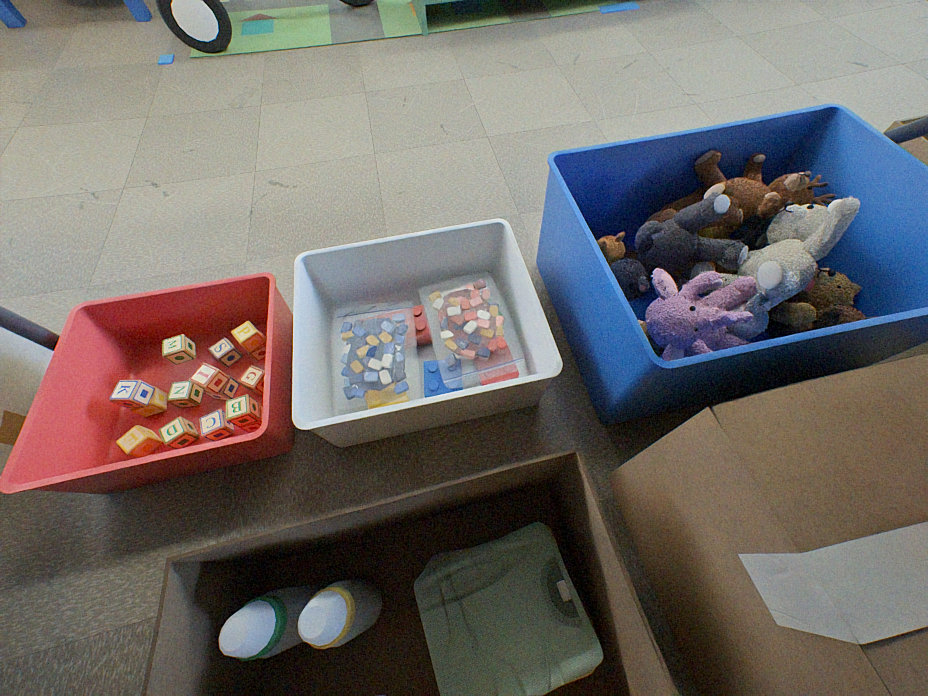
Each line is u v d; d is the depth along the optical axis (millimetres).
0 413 616
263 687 472
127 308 643
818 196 700
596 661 407
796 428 319
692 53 1233
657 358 423
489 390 516
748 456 309
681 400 587
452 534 549
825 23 1291
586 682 467
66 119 1092
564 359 693
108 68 1231
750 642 351
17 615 520
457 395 512
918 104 1052
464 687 409
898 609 259
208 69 1233
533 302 588
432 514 551
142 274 810
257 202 919
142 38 1330
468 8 1426
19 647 504
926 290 586
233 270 812
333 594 393
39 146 1031
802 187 636
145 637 503
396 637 491
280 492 586
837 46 1217
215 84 1189
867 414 325
